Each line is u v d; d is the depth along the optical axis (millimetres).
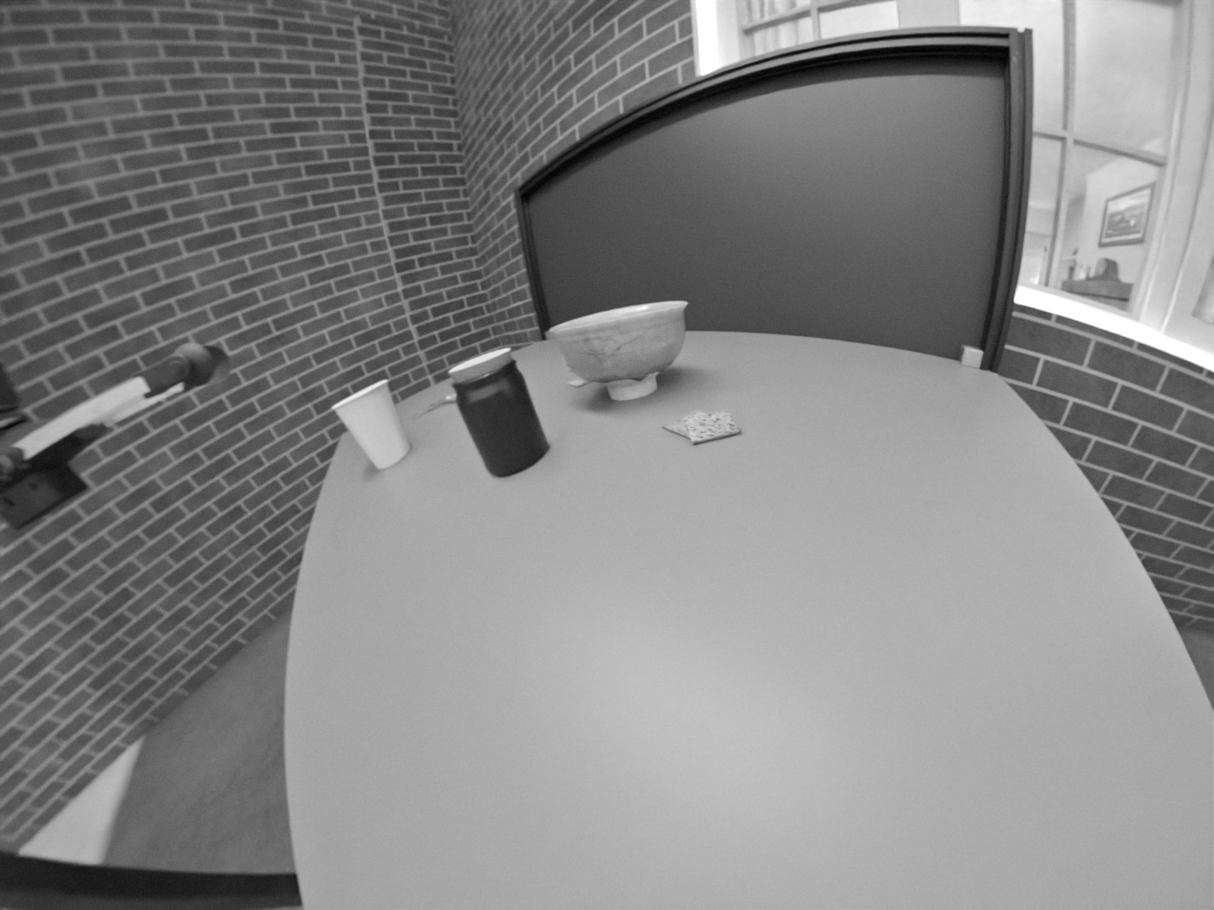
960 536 151
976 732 66
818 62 270
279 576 505
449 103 597
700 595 139
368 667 78
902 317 515
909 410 300
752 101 372
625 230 682
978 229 347
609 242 725
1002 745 59
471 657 100
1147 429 317
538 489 217
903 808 52
